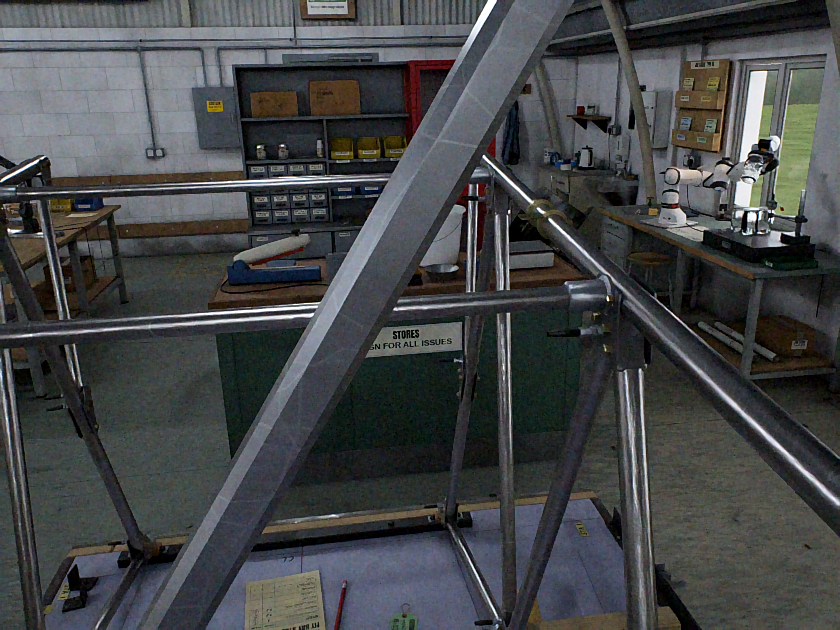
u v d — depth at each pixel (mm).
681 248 4612
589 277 625
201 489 3323
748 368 4008
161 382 4542
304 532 1556
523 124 8108
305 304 535
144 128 7526
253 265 3207
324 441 3280
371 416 3276
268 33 7416
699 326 4721
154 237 7891
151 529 3036
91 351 5113
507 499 1091
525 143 8180
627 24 5582
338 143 4937
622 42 5551
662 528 2951
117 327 512
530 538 1548
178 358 4936
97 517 3134
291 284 3200
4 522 3123
